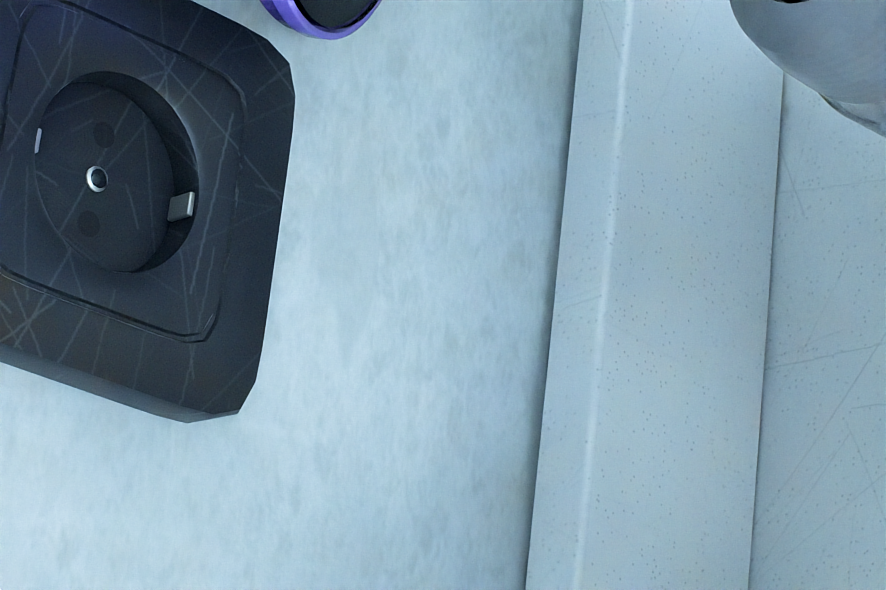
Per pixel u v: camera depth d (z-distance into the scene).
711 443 0.571
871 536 0.551
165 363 0.477
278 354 0.512
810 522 0.566
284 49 0.528
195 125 0.493
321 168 0.530
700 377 0.572
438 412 0.541
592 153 0.572
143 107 0.494
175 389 0.478
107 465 0.478
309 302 0.521
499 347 0.557
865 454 0.559
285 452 0.509
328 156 0.532
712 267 0.582
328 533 0.513
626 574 0.544
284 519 0.506
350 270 0.530
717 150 0.591
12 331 0.454
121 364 0.470
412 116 0.551
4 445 0.463
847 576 0.552
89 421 0.477
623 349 0.556
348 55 0.541
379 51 0.547
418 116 0.552
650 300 0.565
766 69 0.610
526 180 0.573
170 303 0.481
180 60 0.493
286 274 0.518
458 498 0.541
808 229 0.594
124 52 0.483
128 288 0.474
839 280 0.582
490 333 0.556
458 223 0.555
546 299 0.571
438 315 0.546
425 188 0.550
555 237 0.576
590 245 0.563
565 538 0.540
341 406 0.522
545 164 0.578
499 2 0.577
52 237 0.464
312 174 0.527
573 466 0.545
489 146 0.566
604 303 0.555
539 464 0.553
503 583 0.546
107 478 0.477
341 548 0.515
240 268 0.494
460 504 0.541
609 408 0.549
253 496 0.501
